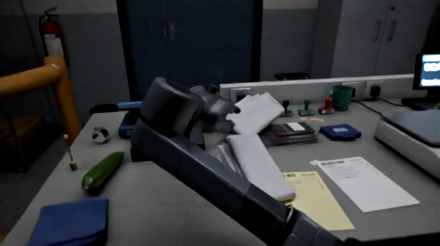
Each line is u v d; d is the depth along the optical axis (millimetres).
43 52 2594
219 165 490
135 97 2969
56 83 1224
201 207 632
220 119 584
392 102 1240
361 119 1073
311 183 704
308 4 2756
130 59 2799
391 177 726
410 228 566
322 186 692
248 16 2817
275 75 2902
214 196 456
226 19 2799
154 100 461
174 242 541
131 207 634
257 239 545
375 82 1230
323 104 1229
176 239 548
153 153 478
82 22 2536
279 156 831
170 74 2950
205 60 2942
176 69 2937
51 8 2455
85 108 2872
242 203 444
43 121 2705
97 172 673
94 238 529
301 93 1211
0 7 2401
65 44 2592
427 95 1196
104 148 890
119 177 743
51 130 2684
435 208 618
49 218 574
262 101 963
